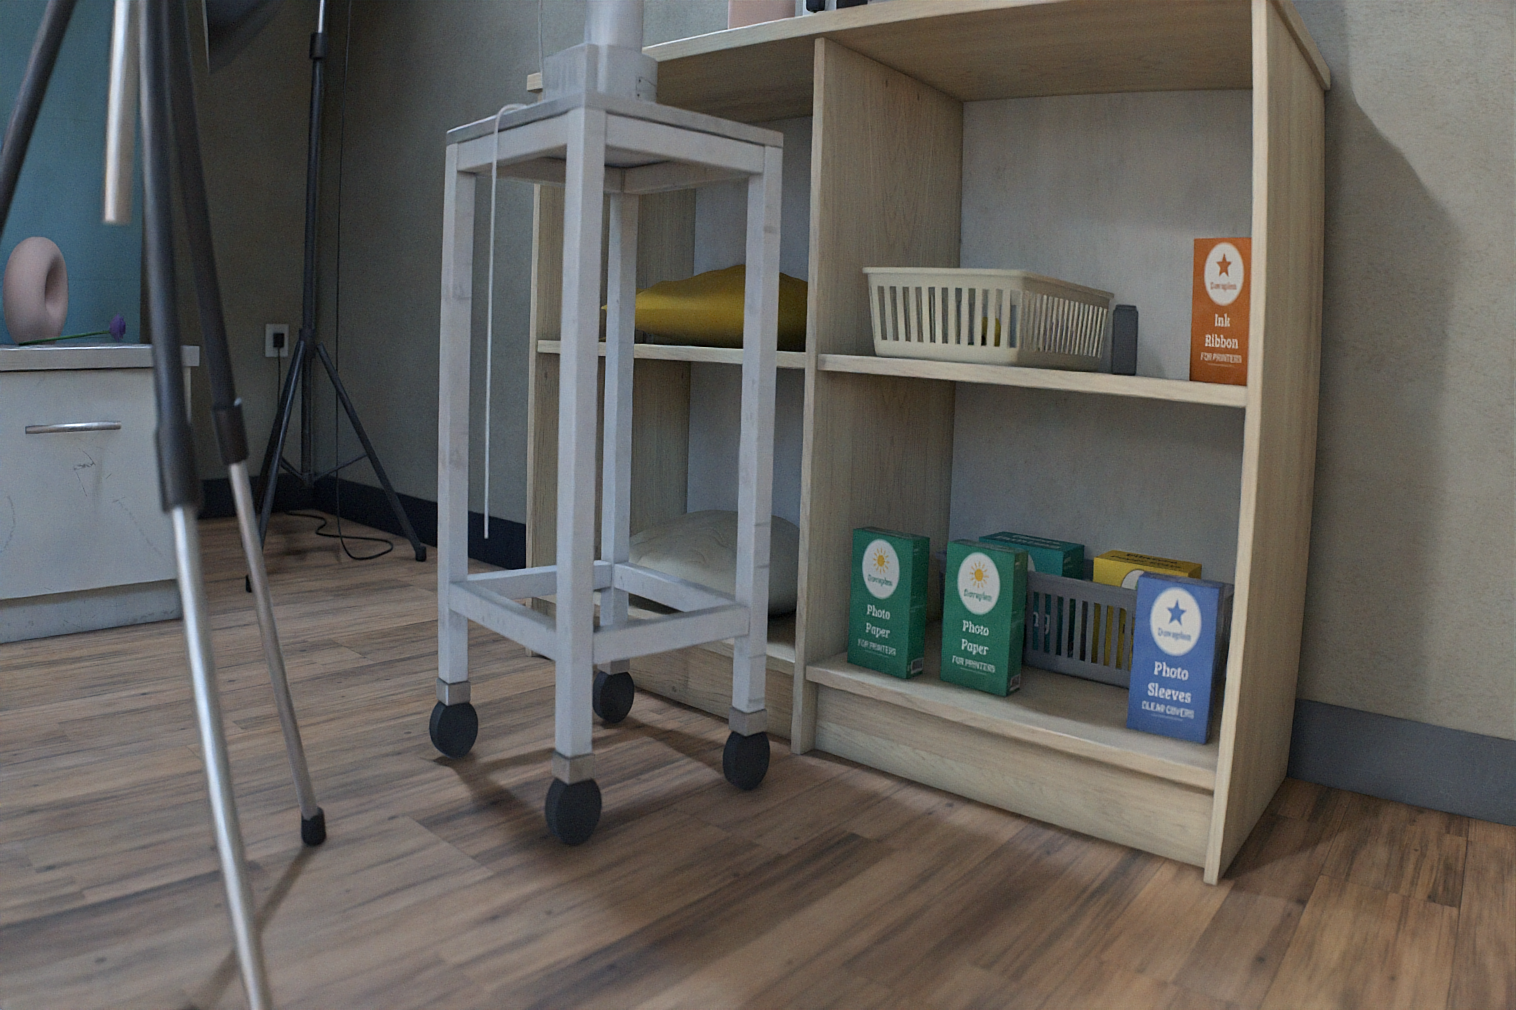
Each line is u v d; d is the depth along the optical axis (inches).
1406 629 54.05
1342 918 41.99
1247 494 44.62
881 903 45.17
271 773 53.58
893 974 39.62
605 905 43.94
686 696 70.21
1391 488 54.45
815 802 55.67
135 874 41.07
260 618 42.40
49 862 40.46
